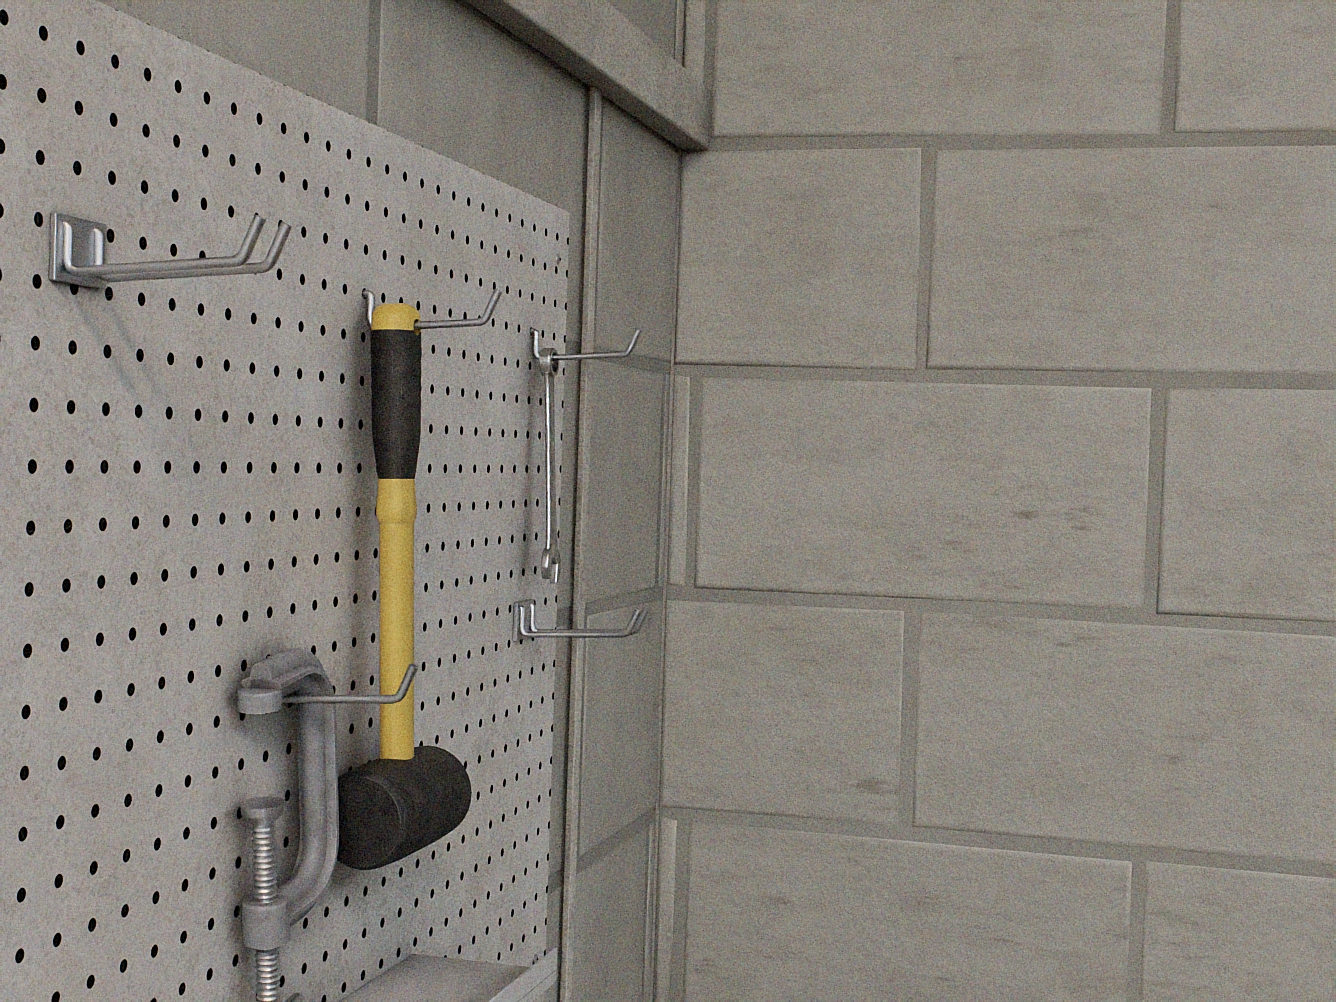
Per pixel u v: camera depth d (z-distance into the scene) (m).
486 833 1.230
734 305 1.731
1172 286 1.627
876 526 1.699
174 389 0.816
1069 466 1.653
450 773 1.021
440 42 1.162
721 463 1.738
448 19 1.174
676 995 1.758
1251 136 1.609
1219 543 1.619
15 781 0.712
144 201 0.786
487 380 1.199
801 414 1.717
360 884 1.033
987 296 1.670
